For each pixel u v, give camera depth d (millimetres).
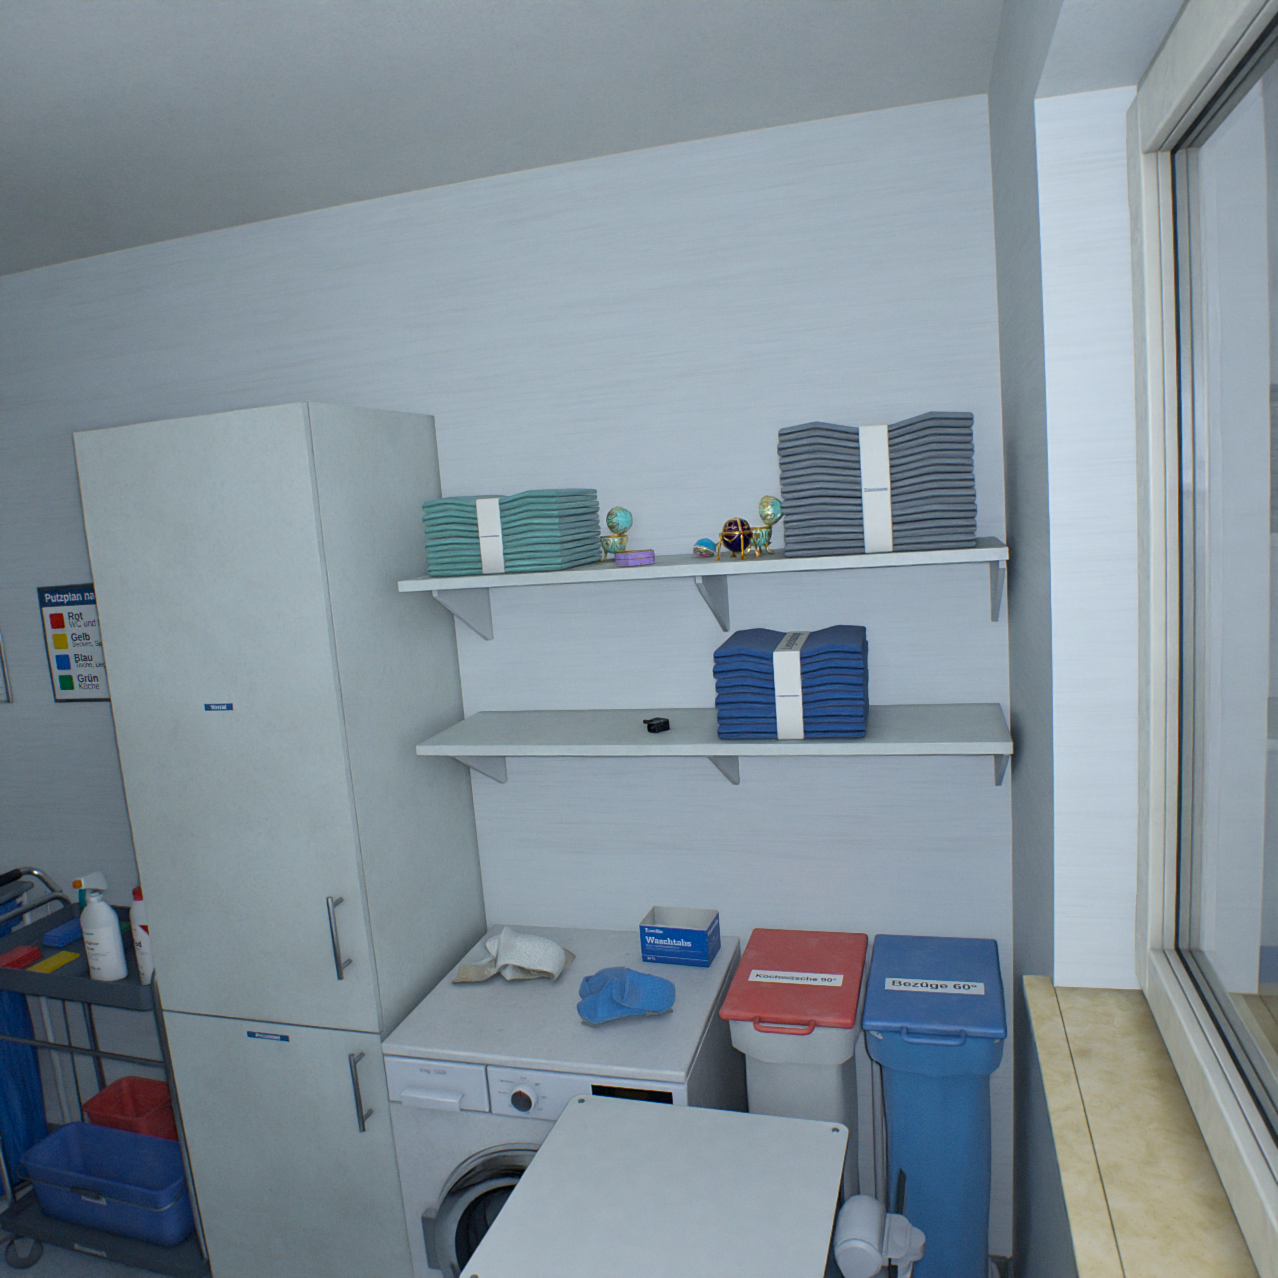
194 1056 2105
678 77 1704
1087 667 1307
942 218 1922
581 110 1822
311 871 1940
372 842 1960
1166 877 1211
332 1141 2037
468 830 2372
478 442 2260
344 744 1883
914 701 2084
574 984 2070
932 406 1983
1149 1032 1243
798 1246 1257
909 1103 1807
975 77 1783
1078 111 1205
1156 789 1199
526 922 2422
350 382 2325
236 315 2380
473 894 2384
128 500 1923
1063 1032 1263
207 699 1944
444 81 1644
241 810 1964
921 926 2155
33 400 2589
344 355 2318
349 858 1910
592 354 2156
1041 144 1223
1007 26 1452
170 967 2083
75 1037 2916
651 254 2088
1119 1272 866
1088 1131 1066
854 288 1988
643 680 2241
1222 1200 939
